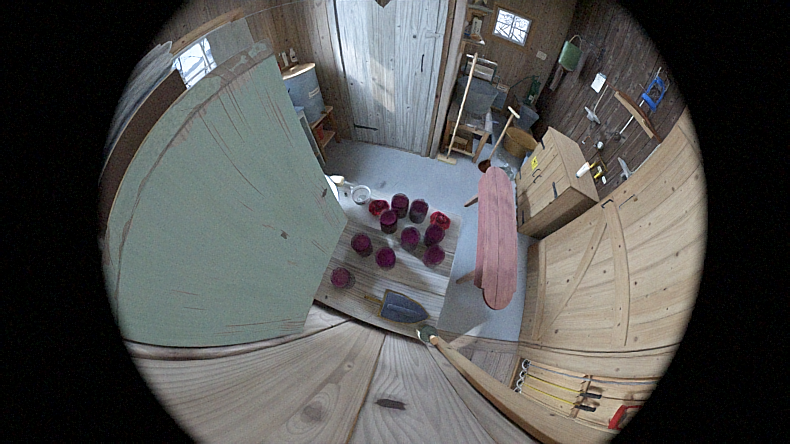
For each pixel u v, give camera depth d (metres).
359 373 0.210
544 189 1.206
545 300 1.015
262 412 0.052
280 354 0.161
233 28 0.300
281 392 0.091
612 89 0.518
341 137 2.098
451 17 0.682
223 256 0.105
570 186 0.869
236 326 0.117
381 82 1.315
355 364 0.239
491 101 1.512
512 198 1.275
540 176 1.278
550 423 0.057
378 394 0.160
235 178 0.105
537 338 0.894
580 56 0.730
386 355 0.336
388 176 1.850
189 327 0.057
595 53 0.533
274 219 0.167
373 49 1.040
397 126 1.724
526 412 0.100
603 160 0.797
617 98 0.487
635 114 0.348
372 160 1.949
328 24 0.845
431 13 0.690
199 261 0.079
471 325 1.226
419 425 0.105
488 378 0.247
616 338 0.284
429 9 0.664
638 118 0.329
